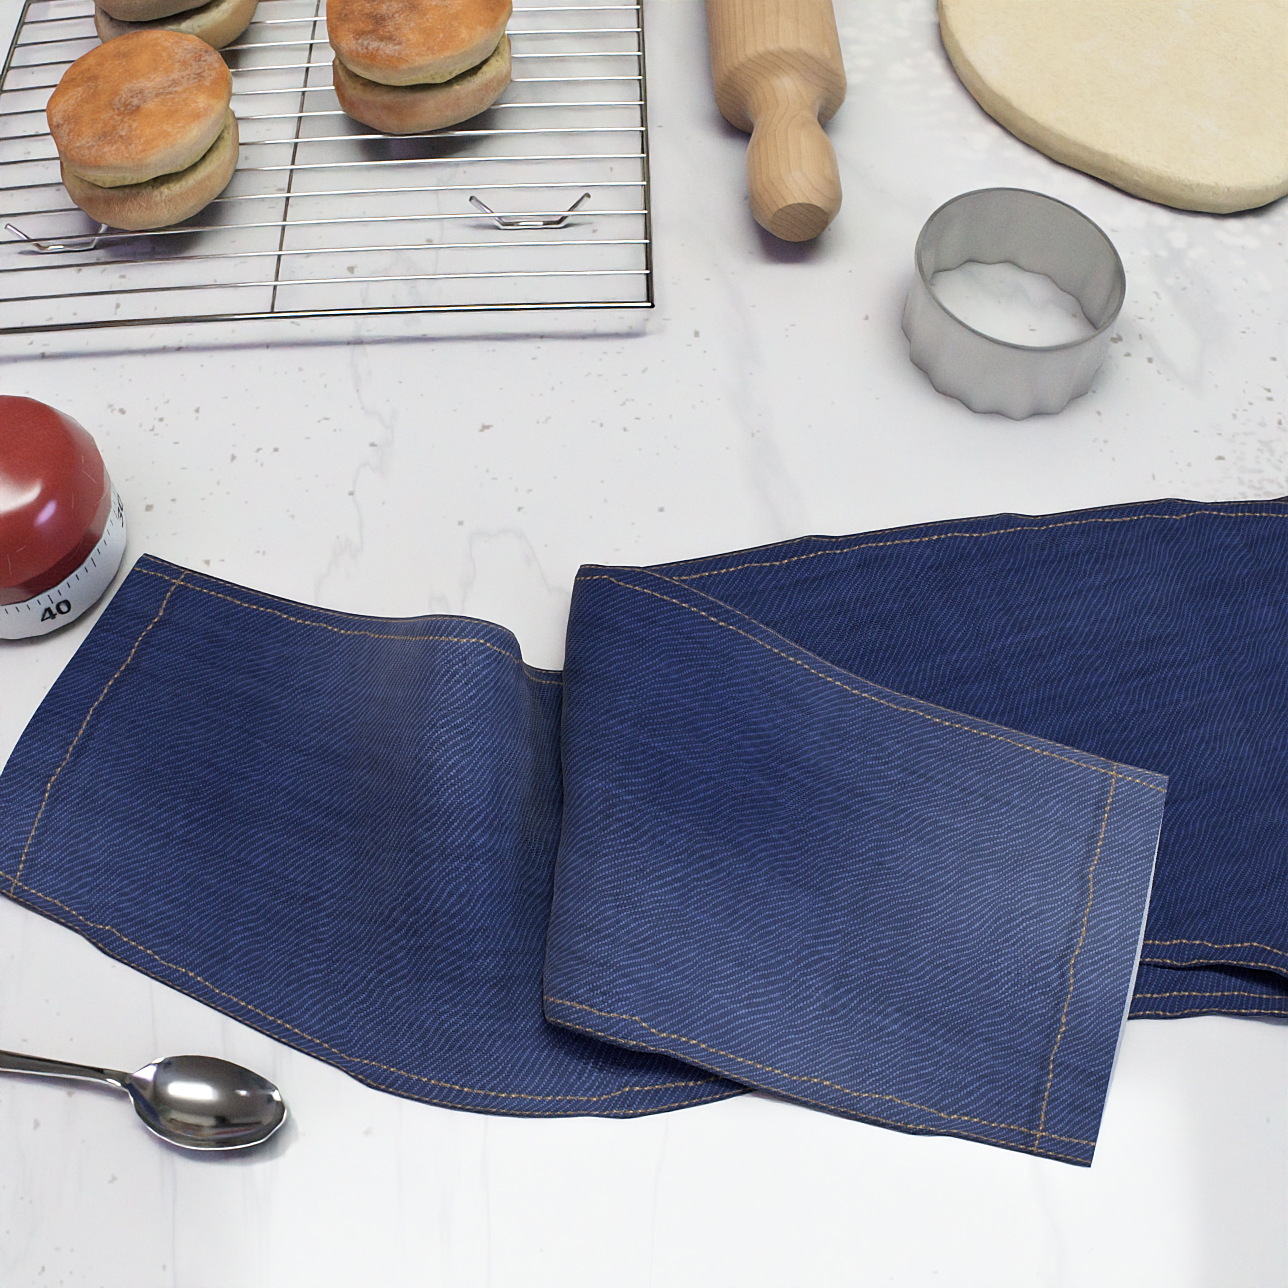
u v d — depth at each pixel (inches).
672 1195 17.69
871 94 25.24
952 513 21.70
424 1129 18.00
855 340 22.97
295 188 24.25
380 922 18.38
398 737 18.66
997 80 24.47
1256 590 20.97
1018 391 21.88
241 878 19.11
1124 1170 17.77
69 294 22.46
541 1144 17.94
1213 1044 18.44
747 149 23.20
